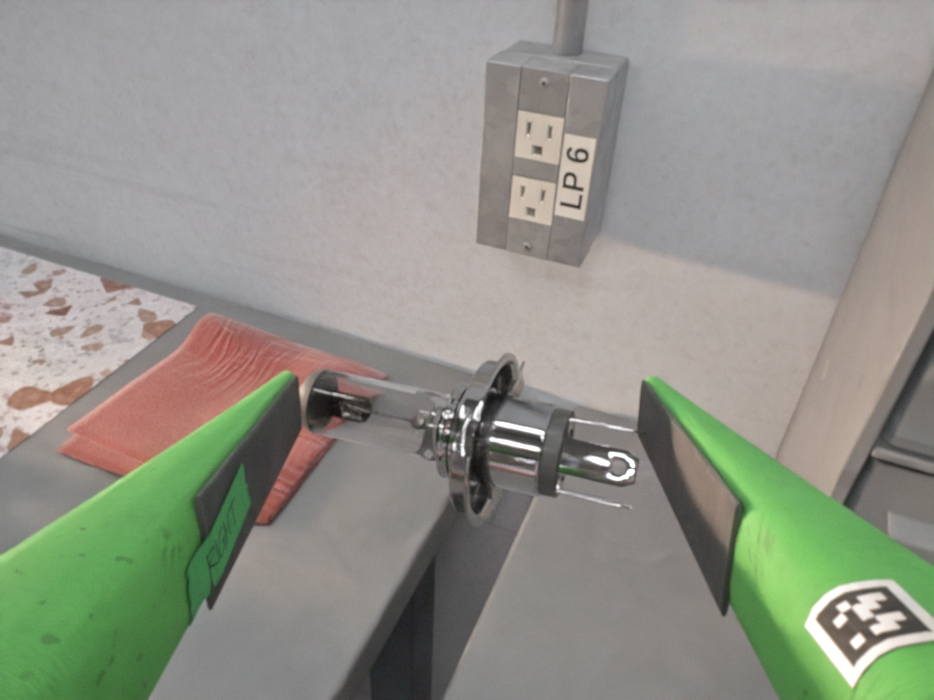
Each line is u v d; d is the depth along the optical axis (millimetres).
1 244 721
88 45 577
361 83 503
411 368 594
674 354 524
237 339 587
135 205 656
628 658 399
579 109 398
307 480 492
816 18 380
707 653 403
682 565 450
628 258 497
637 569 446
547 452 165
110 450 497
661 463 160
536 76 398
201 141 586
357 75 500
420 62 478
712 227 463
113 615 90
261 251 626
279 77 525
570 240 444
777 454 526
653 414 168
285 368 572
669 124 438
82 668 82
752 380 511
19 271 681
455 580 780
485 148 433
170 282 695
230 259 646
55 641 81
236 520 132
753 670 396
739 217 452
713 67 412
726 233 461
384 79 494
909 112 386
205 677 378
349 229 576
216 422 145
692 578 443
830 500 115
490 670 389
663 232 477
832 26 379
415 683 733
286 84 526
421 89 488
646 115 441
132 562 98
